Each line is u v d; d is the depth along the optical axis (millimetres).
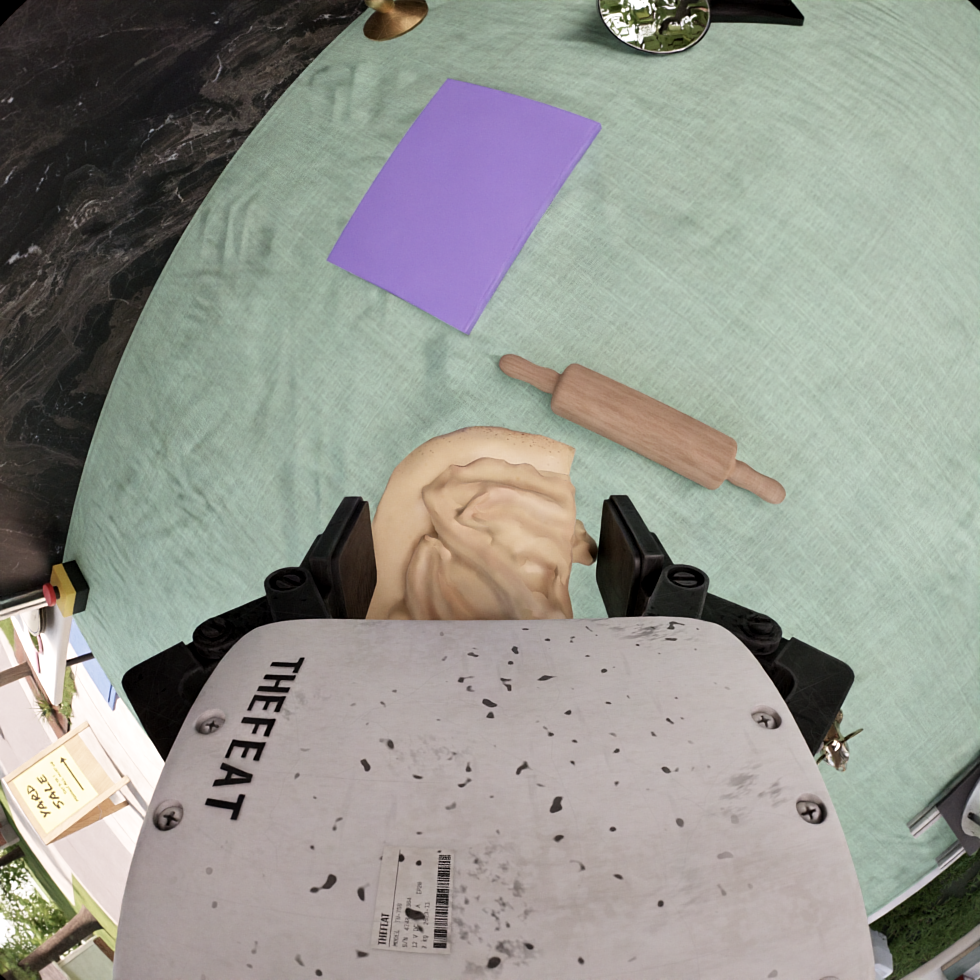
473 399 416
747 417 355
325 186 432
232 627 101
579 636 84
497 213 379
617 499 149
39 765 1872
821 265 316
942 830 312
